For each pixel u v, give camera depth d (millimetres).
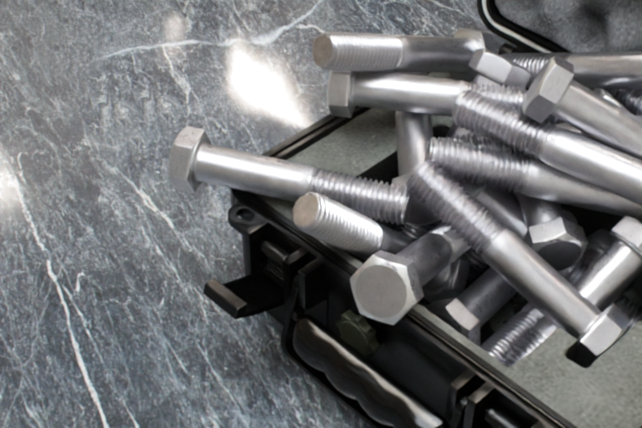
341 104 556
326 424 534
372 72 560
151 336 570
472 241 505
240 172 530
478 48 594
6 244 614
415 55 563
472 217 502
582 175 510
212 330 574
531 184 522
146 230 624
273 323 578
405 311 472
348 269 509
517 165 521
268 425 533
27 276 598
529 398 458
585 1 593
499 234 501
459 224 504
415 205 534
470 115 527
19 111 696
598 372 472
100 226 626
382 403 492
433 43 573
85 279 597
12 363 556
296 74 730
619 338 486
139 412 537
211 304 587
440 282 559
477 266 575
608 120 508
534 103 507
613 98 550
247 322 578
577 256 526
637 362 476
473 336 532
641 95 562
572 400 461
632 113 566
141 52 743
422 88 551
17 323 574
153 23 767
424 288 566
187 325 576
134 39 753
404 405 488
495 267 503
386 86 554
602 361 476
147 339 569
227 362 559
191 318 579
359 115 591
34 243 615
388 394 492
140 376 552
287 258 511
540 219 528
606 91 556
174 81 722
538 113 511
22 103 702
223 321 579
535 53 593
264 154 563
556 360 476
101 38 753
